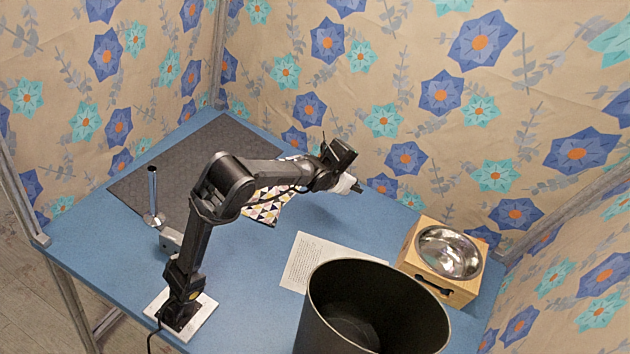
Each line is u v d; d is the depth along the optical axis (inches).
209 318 40.27
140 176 49.34
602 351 26.10
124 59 40.32
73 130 39.75
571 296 32.57
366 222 50.00
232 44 51.30
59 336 73.87
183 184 49.54
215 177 27.88
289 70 49.21
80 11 33.32
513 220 45.85
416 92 42.75
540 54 35.60
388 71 42.95
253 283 43.18
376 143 49.00
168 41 44.35
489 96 39.32
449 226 50.83
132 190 47.97
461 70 39.21
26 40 30.83
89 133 41.80
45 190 41.00
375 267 31.97
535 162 40.85
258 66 51.23
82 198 46.51
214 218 28.18
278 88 51.64
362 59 43.64
